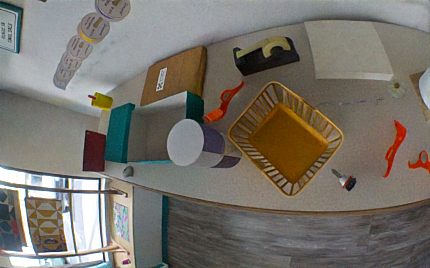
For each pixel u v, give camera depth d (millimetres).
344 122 266
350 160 248
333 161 268
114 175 652
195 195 419
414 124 159
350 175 243
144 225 1361
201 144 244
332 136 277
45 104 971
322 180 274
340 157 261
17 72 448
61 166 1106
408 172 159
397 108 192
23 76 509
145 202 1409
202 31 436
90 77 684
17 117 722
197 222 1424
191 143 254
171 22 397
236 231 1222
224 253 1227
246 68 370
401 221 508
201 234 1378
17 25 179
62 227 840
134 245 1220
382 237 581
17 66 401
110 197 1495
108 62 577
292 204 296
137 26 401
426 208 347
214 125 427
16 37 223
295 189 299
